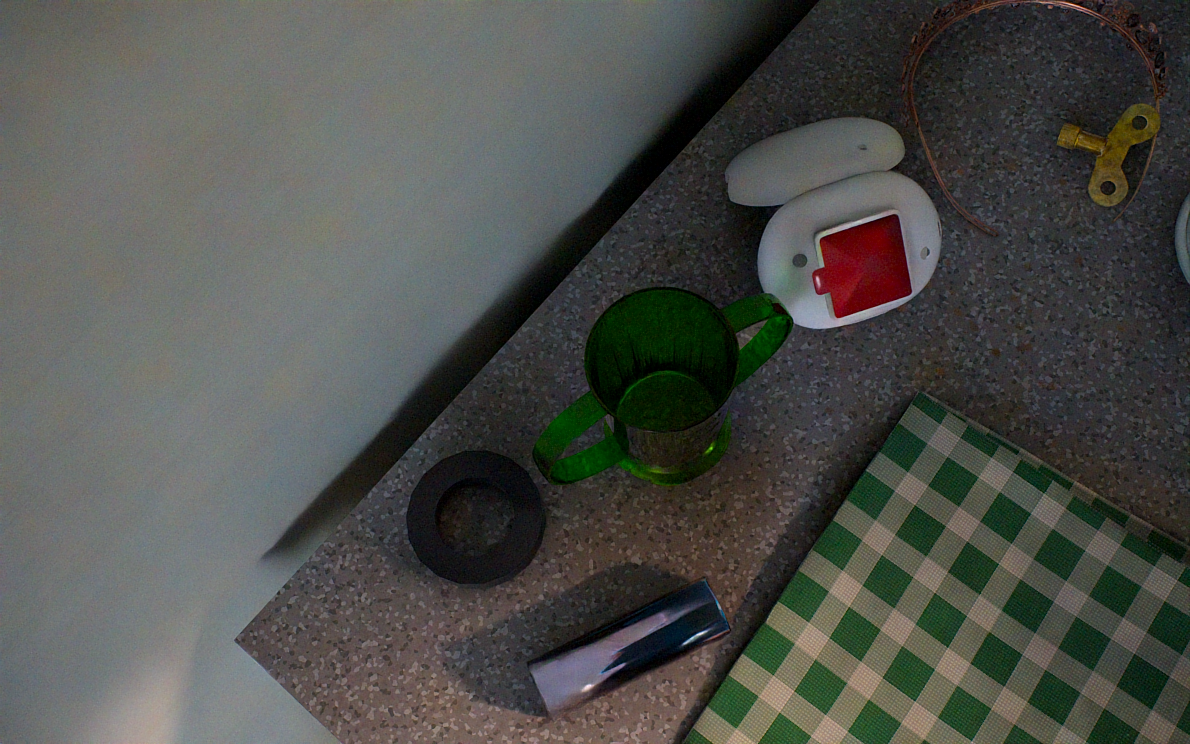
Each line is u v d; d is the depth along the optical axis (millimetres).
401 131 507
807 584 613
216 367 507
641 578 629
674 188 698
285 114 439
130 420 482
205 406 520
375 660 624
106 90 365
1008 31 717
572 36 573
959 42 717
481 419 662
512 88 558
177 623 630
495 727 610
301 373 568
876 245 622
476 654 622
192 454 536
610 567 632
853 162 632
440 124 528
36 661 541
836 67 717
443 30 485
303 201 482
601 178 707
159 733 701
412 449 659
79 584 529
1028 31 716
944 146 696
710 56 723
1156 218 674
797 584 613
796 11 791
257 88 418
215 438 543
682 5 648
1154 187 680
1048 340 656
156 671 646
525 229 667
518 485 634
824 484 639
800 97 712
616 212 760
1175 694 590
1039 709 592
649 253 686
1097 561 612
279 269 499
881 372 656
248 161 439
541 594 630
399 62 475
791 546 630
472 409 664
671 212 694
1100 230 674
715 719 600
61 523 489
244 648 630
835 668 604
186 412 511
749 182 644
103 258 410
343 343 583
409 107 500
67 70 348
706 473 645
